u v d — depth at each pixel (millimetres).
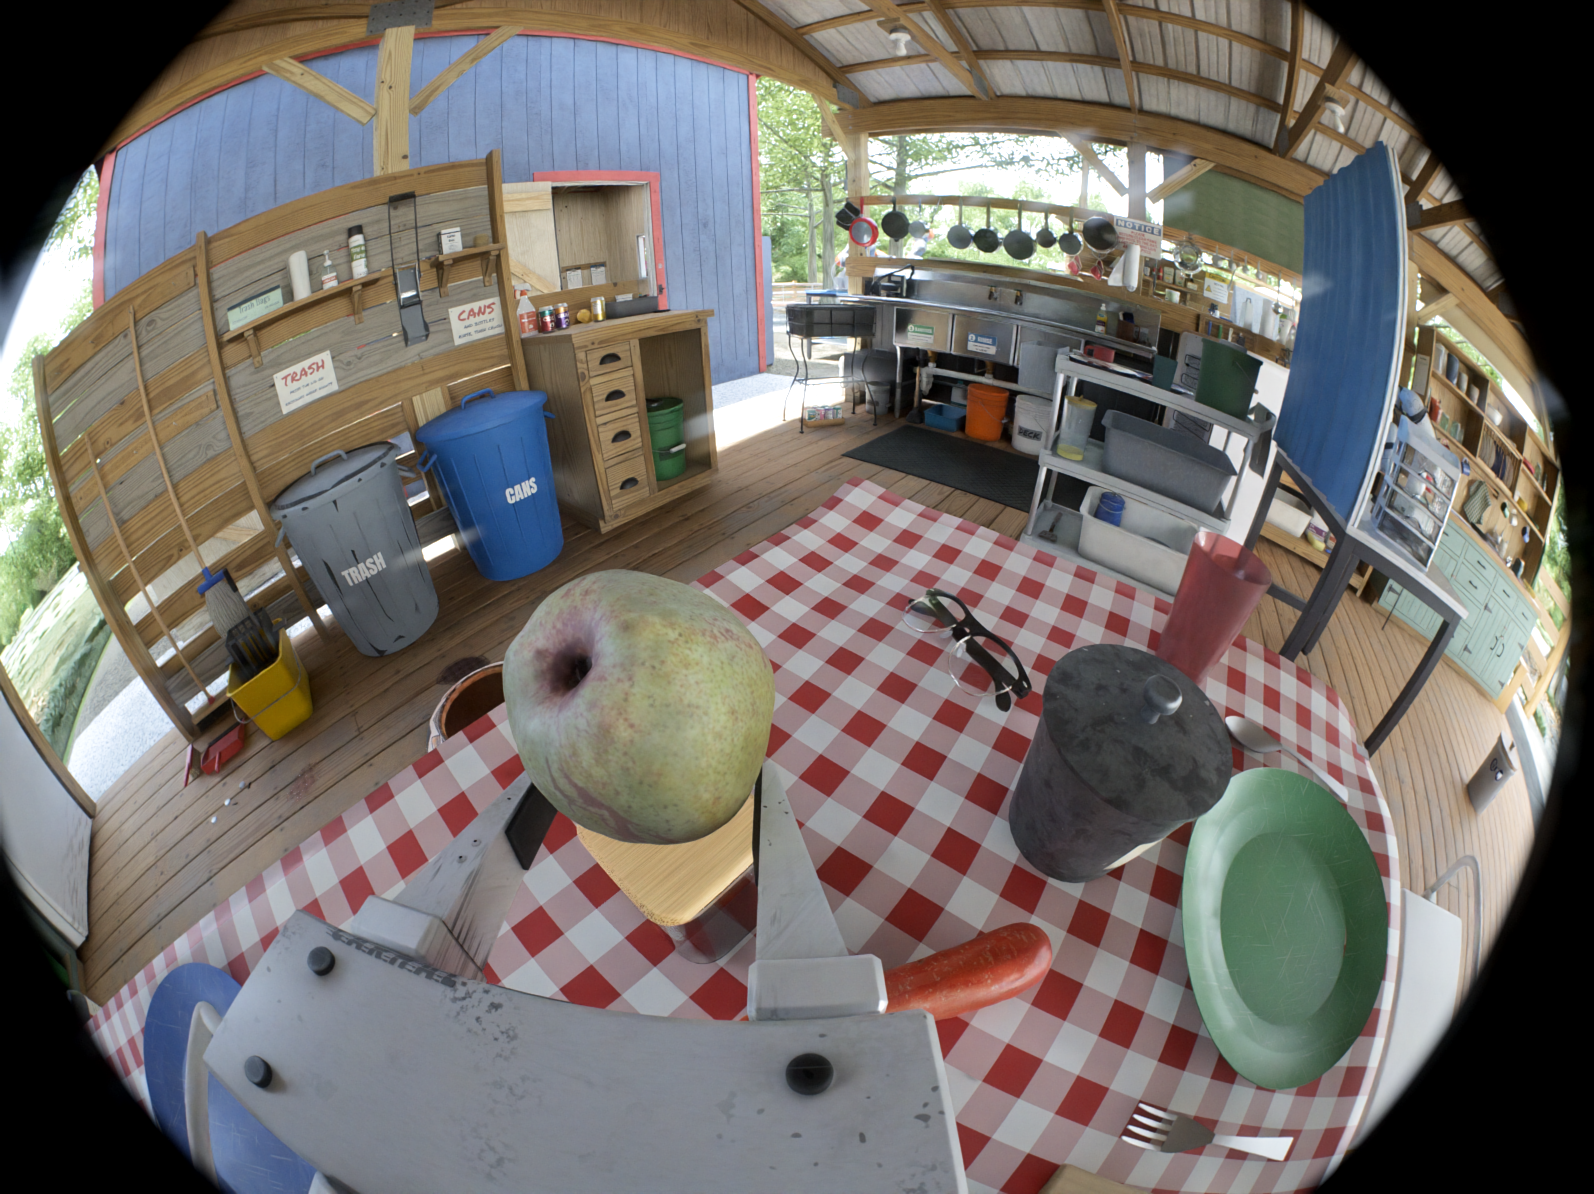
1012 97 2099
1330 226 412
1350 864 144
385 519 1335
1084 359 1385
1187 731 186
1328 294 548
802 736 338
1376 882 113
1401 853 440
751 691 113
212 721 1128
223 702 1167
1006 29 1353
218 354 810
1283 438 1014
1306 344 776
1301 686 296
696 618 111
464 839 99
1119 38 726
